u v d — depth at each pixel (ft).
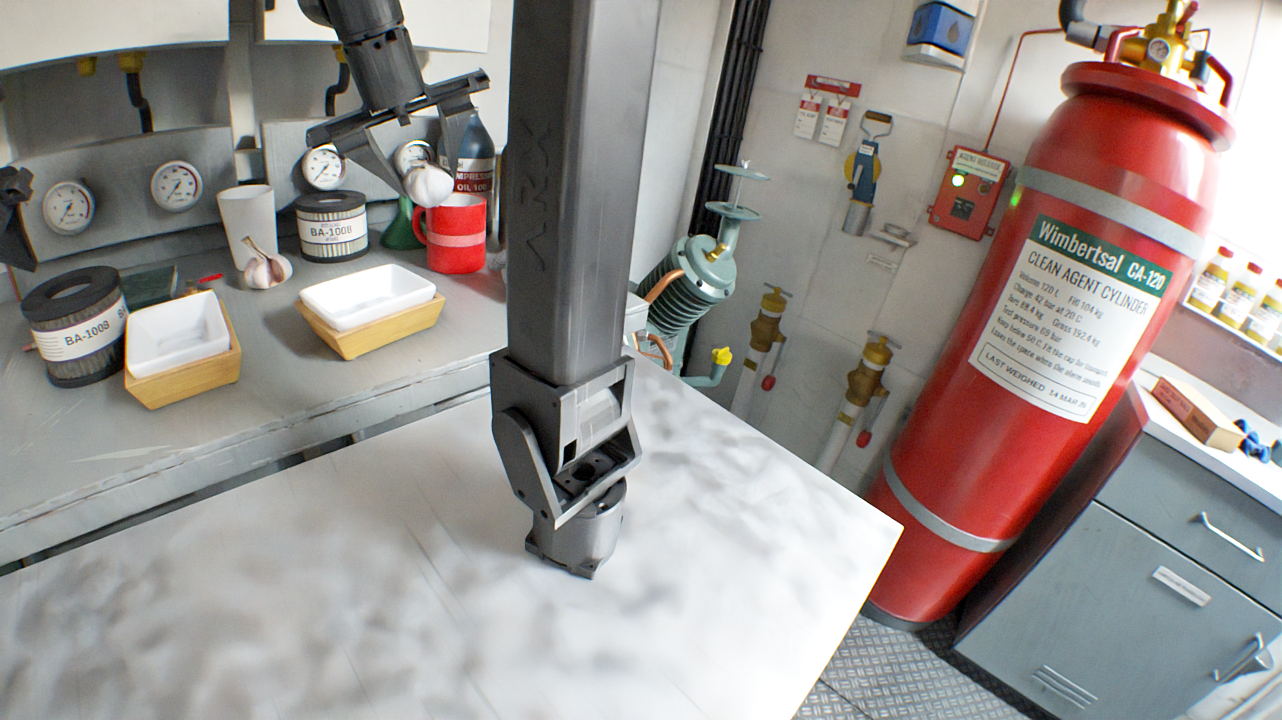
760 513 1.204
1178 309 2.681
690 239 3.150
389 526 0.966
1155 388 2.494
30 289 1.182
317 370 1.244
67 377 0.887
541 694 0.732
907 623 3.778
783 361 5.525
